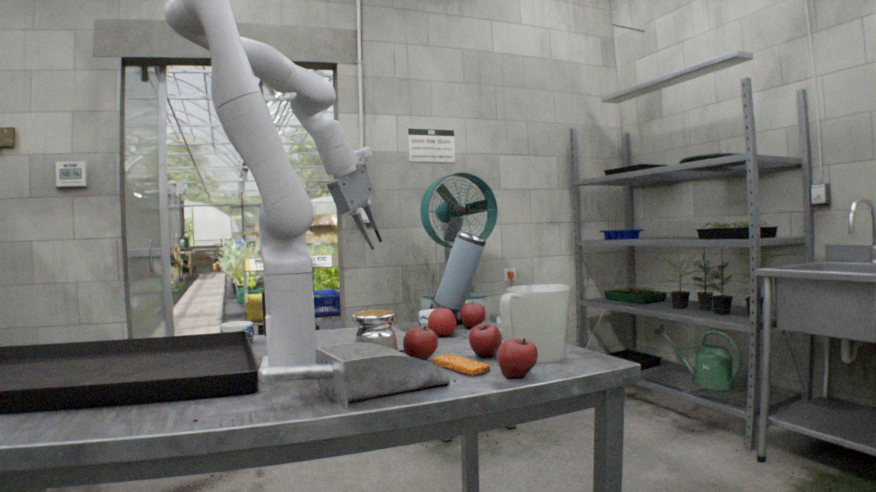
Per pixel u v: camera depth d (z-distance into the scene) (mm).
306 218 965
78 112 2526
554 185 3557
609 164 3728
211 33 877
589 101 3668
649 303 3211
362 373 767
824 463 2024
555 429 2779
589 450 2467
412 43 3194
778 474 1991
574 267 3617
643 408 2995
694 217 3168
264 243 1003
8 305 2399
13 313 2408
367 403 772
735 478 2012
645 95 3503
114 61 2587
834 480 1870
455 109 3297
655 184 3472
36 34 2435
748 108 2228
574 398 897
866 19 2088
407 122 3184
